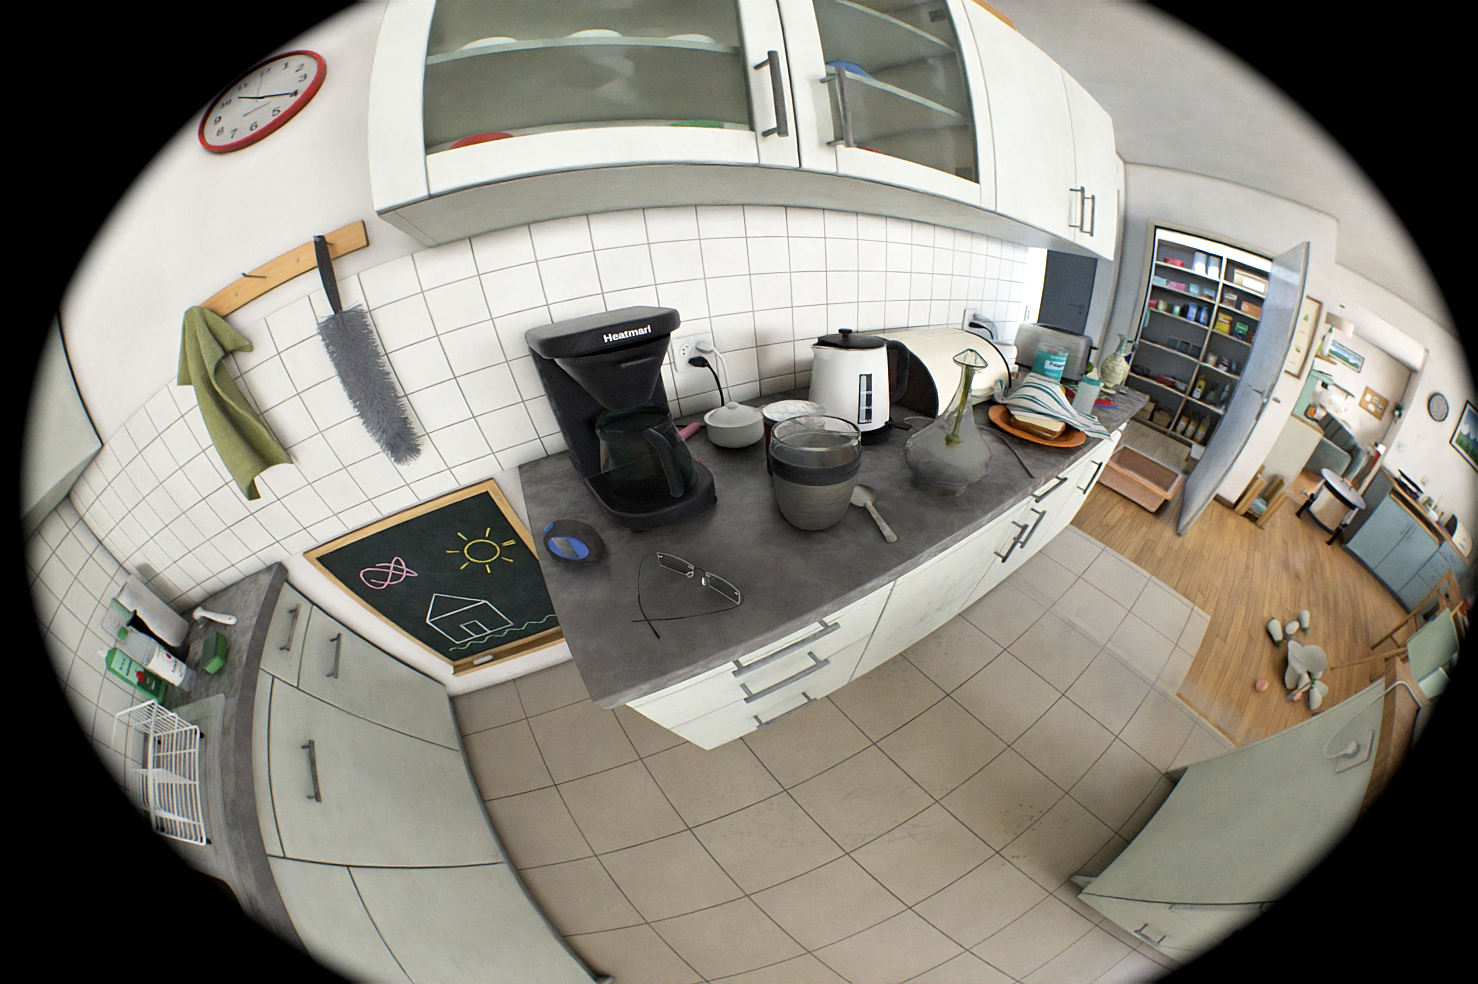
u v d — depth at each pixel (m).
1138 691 0.852
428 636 0.849
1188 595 1.126
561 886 0.486
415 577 0.740
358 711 0.520
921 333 0.868
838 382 0.646
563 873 0.532
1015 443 0.701
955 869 0.507
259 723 0.227
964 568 0.807
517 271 0.507
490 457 0.698
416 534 0.690
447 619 0.856
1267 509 1.253
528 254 0.496
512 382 0.634
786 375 0.940
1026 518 0.868
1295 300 0.425
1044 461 0.641
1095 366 2.111
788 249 0.713
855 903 0.461
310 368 0.390
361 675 0.620
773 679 0.643
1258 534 1.289
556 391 0.492
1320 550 0.967
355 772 0.362
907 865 0.554
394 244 0.358
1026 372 1.104
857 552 0.489
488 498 0.744
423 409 0.567
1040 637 1.157
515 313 0.556
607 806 0.766
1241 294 1.264
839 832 0.685
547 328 0.409
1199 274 1.389
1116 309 1.749
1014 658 1.107
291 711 0.325
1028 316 1.297
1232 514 1.488
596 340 0.352
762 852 0.644
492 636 0.976
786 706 0.857
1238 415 1.115
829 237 0.730
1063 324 3.022
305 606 0.553
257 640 0.329
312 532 0.533
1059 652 1.085
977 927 0.288
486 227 0.392
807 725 1.008
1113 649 1.032
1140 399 0.939
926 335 0.858
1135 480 1.629
